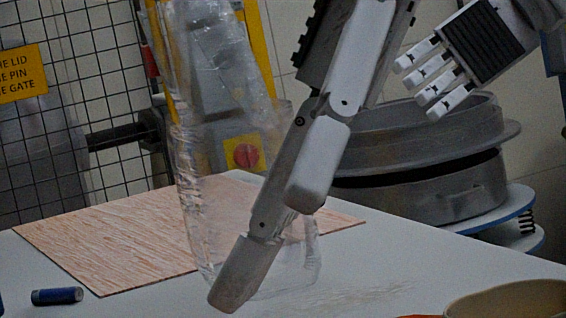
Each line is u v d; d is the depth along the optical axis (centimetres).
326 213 140.5
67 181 282.0
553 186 374.1
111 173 334.5
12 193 274.5
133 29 333.0
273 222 53.4
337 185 332.6
